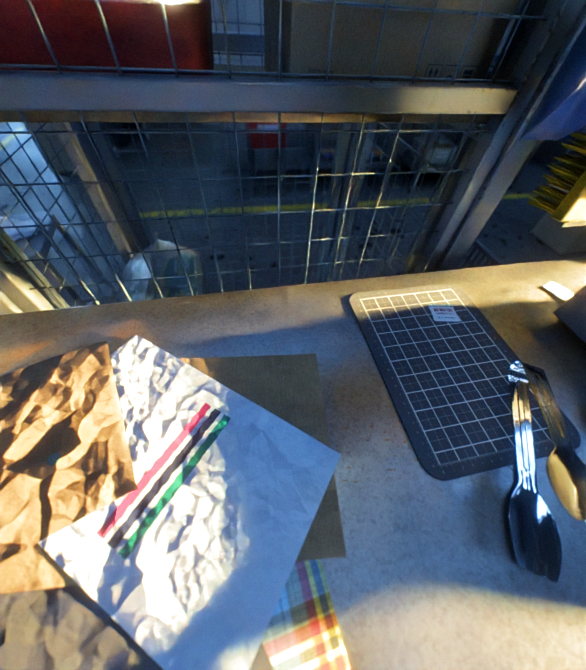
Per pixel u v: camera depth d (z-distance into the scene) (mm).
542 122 299
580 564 270
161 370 374
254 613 234
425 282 522
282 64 406
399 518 286
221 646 221
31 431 313
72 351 386
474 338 439
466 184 498
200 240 1979
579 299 427
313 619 236
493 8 377
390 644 230
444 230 565
